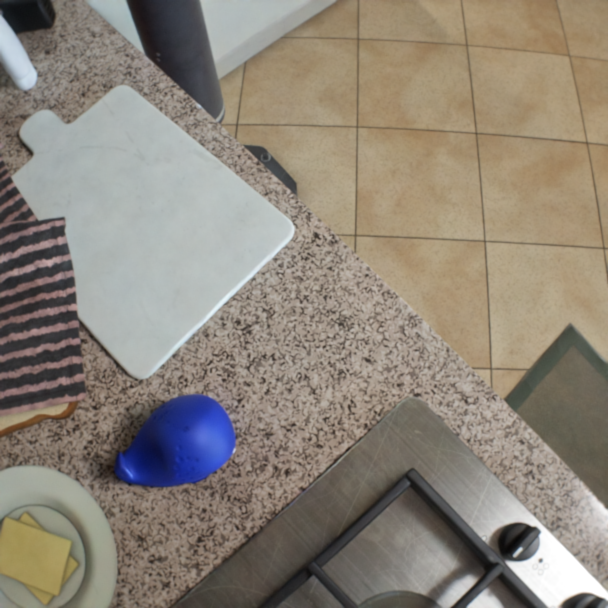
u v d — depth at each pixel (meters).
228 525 0.525
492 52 1.789
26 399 0.546
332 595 0.498
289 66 1.781
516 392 1.454
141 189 0.622
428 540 0.511
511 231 1.593
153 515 0.528
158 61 0.999
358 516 0.519
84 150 0.640
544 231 1.591
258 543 0.514
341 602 0.458
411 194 1.633
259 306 0.588
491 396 0.555
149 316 0.578
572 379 1.459
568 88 1.743
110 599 0.484
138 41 1.440
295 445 0.546
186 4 0.899
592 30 1.823
